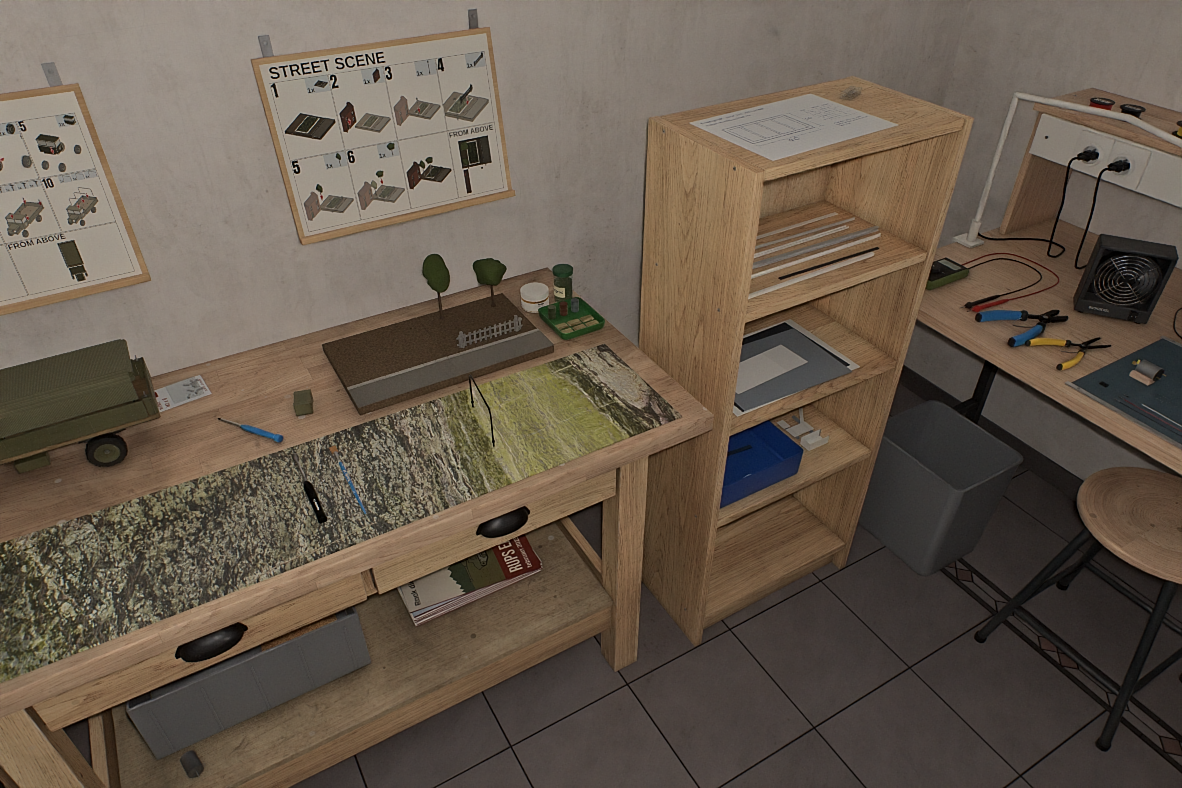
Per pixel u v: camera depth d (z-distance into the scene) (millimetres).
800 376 1678
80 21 1215
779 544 2081
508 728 1786
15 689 1021
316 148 1453
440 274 1605
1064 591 2082
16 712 1106
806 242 1607
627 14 1667
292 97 1402
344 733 1517
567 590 1770
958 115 1431
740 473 1824
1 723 1103
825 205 1746
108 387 1278
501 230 1788
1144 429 1437
